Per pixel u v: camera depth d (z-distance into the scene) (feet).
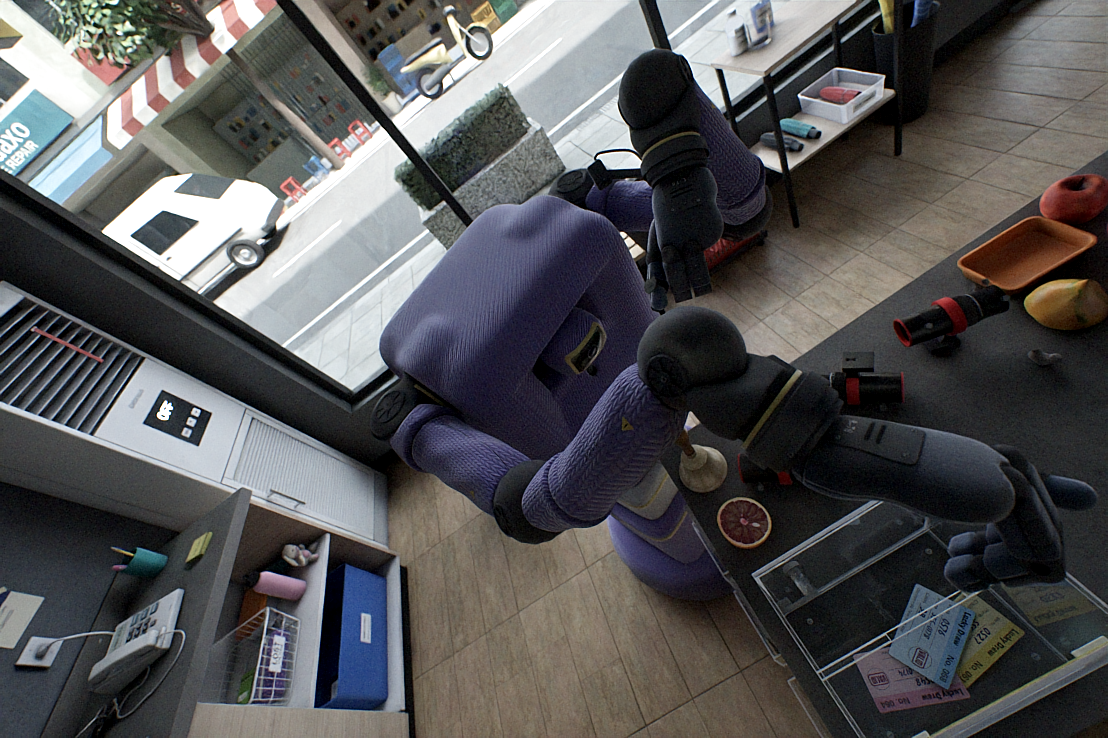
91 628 4.629
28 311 5.059
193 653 3.886
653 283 1.404
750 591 2.038
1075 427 1.792
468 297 2.368
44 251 5.200
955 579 0.792
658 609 4.920
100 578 4.977
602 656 4.936
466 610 6.153
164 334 6.164
